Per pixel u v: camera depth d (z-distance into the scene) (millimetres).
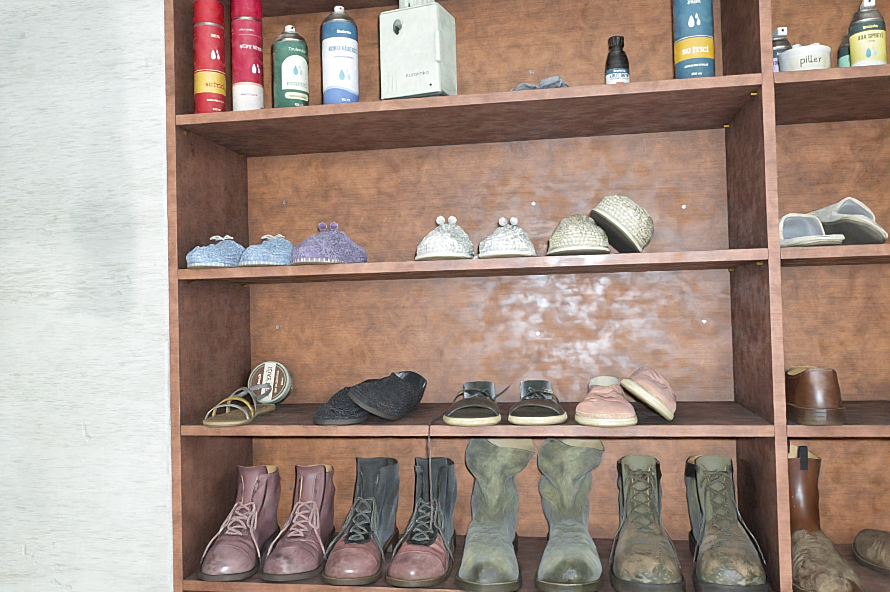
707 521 1288
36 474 1379
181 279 1338
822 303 1444
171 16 1349
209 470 1432
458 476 1551
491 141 1542
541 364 1528
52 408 1377
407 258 1578
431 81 1263
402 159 1584
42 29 1397
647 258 1207
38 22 1399
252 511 1420
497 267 1246
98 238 1369
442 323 1563
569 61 1532
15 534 1383
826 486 1436
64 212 1382
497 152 1552
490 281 1549
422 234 1574
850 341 1434
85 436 1365
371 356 1586
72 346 1374
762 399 1242
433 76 1261
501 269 1274
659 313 1493
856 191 1438
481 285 1551
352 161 1602
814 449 1441
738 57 1342
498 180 1550
